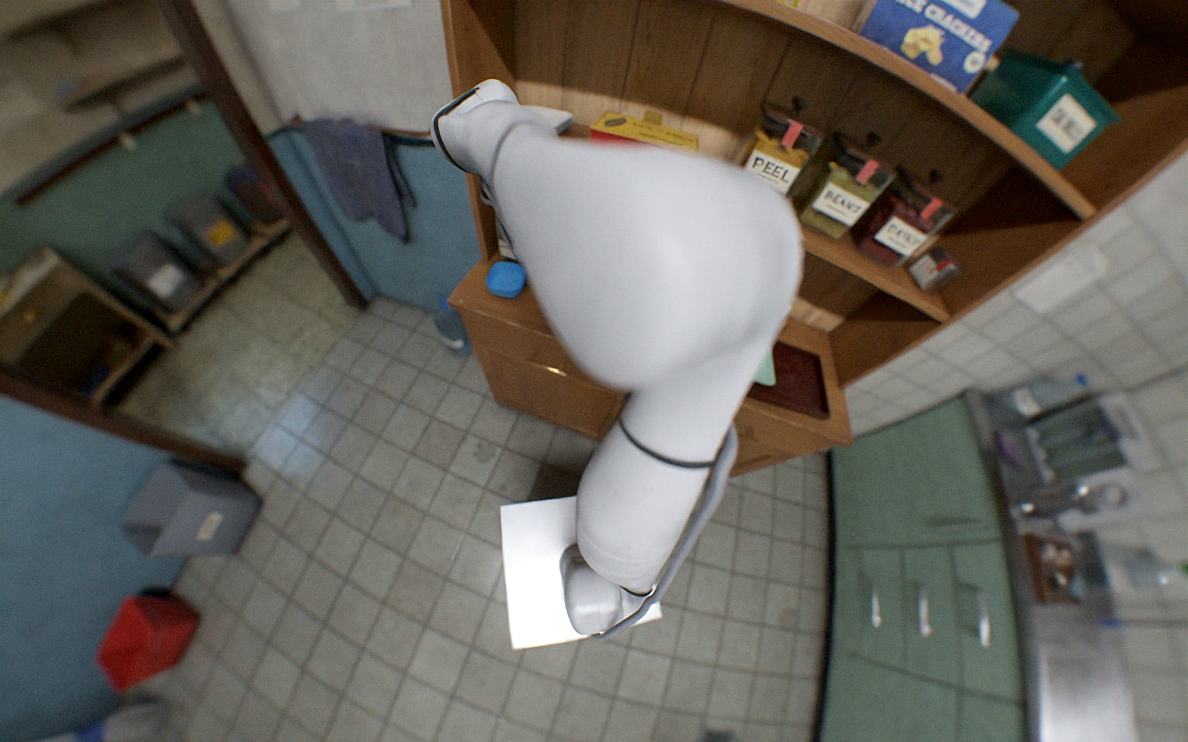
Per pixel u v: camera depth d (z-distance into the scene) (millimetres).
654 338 79
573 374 843
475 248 1095
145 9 607
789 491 1334
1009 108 212
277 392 1263
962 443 729
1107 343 386
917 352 747
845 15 296
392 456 1212
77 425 420
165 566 690
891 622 715
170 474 707
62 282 625
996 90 225
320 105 714
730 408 151
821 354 780
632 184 72
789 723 784
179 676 551
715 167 83
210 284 1417
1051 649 296
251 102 665
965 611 516
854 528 1058
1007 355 592
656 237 69
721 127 522
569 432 1384
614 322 85
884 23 230
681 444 167
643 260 72
